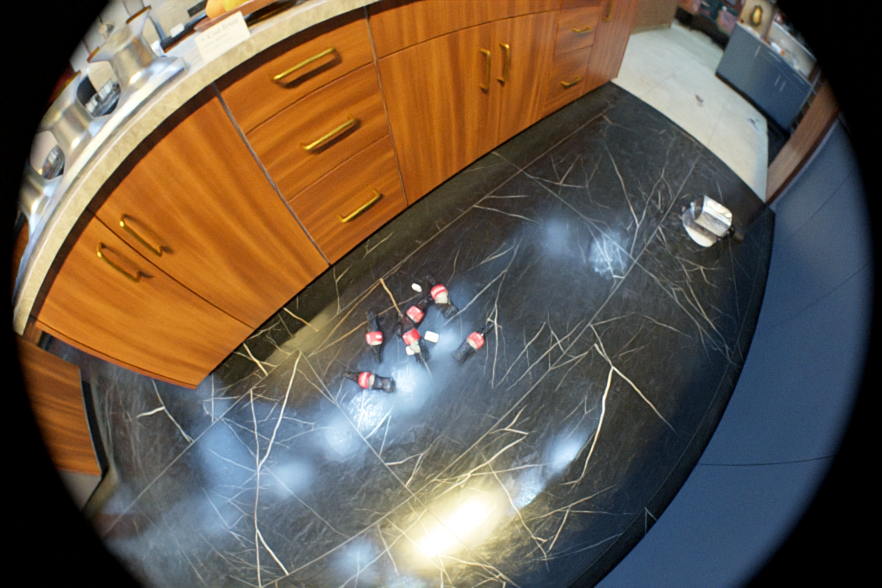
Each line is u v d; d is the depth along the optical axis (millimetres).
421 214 1260
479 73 874
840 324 320
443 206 1272
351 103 665
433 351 1016
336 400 954
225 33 328
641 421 853
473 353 1006
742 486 408
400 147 900
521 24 797
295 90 536
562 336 1011
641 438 826
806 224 718
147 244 446
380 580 663
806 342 476
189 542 639
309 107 593
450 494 808
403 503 798
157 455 812
